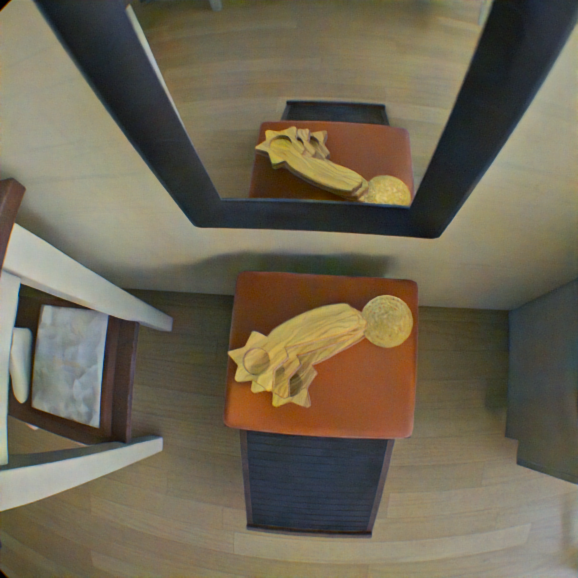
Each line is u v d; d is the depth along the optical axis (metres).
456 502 0.863
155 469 0.931
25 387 0.790
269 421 0.559
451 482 0.881
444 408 0.938
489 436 0.907
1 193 0.329
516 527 0.816
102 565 0.835
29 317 0.858
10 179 0.333
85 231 0.605
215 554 0.856
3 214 0.329
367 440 0.655
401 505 0.875
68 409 0.755
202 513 0.893
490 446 0.898
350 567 0.830
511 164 0.329
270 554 0.853
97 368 0.779
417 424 0.933
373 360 0.575
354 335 0.549
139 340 1.030
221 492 0.910
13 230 0.386
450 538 0.832
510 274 0.677
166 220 0.552
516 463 0.793
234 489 0.911
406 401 0.555
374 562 0.830
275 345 0.531
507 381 0.943
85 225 0.576
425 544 0.834
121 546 0.860
